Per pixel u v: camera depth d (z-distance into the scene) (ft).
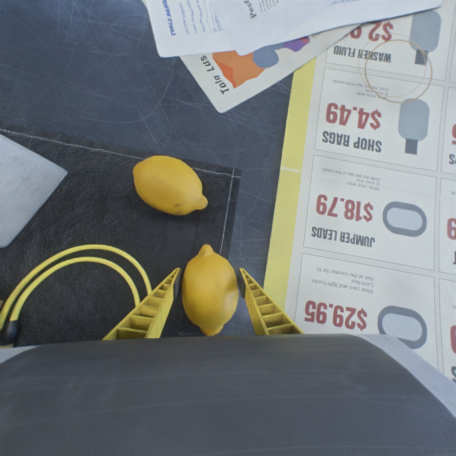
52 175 0.598
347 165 0.741
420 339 0.673
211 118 0.735
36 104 0.682
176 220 0.660
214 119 0.736
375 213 0.722
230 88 0.757
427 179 0.757
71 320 0.591
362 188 0.732
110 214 0.641
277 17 0.800
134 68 0.732
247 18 0.797
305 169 0.731
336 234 0.702
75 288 0.603
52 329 0.585
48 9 0.729
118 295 0.611
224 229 0.671
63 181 0.641
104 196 0.647
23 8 0.720
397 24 0.836
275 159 0.738
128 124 0.702
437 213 0.742
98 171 0.655
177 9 0.776
